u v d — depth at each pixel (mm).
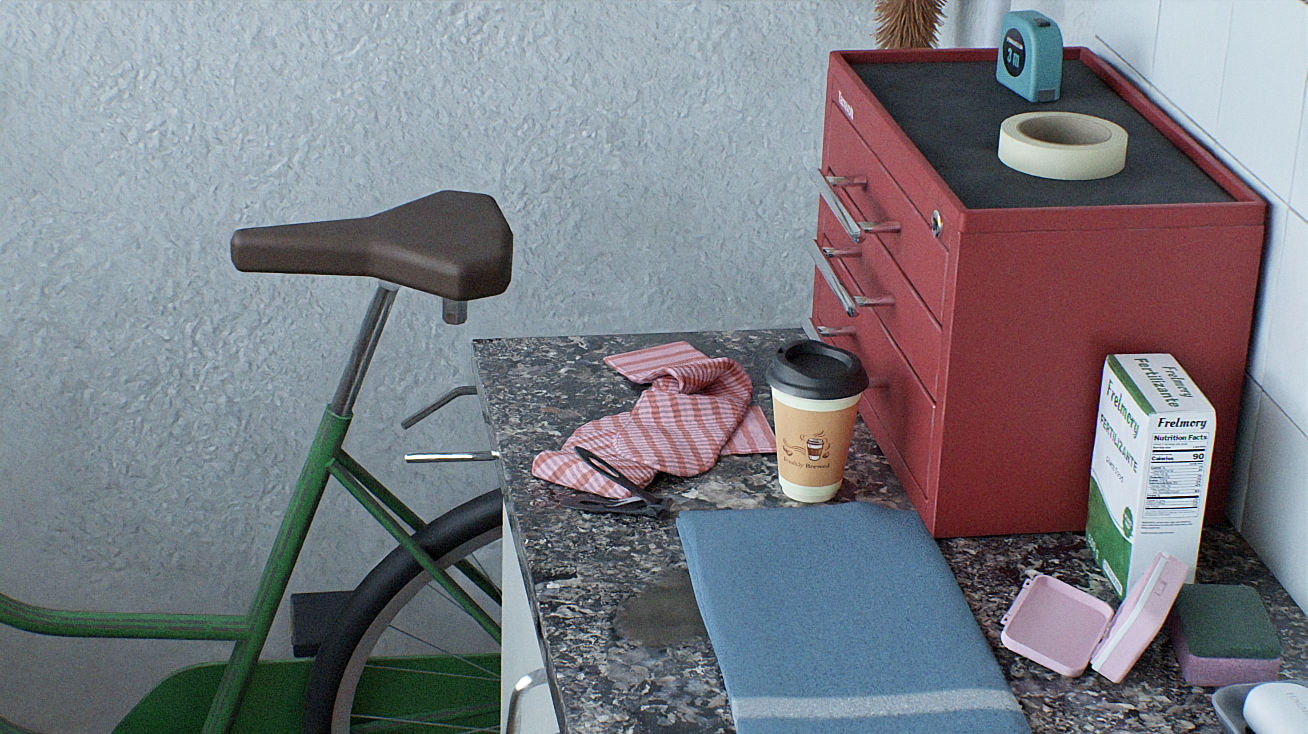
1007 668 1772
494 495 2561
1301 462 1858
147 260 2765
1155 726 1708
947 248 1880
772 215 2869
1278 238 1885
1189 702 1739
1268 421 1915
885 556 1899
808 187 2862
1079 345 1897
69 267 2754
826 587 1851
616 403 2159
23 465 2841
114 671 2968
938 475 1922
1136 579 1851
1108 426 1884
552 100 2768
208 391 2841
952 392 1895
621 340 2285
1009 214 1843
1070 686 1753
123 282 2771
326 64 2708
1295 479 1870
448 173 2782
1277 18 1871
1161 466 1814
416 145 2763
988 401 1903
